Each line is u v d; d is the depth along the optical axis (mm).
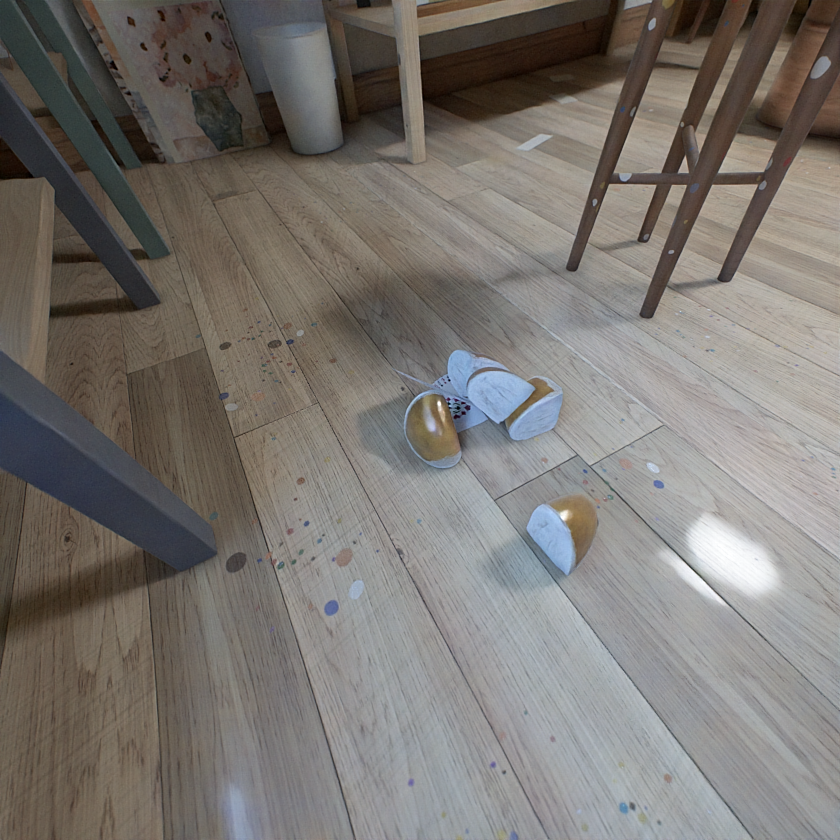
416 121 1276
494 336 771
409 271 938
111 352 819
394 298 873
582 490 554
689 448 585
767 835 346
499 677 423
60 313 917
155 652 461
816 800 358
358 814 366
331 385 717
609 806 359
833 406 614
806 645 426
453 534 527
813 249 874
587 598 466
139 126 1471
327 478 594
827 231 912
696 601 457
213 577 511
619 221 1018
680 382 666
